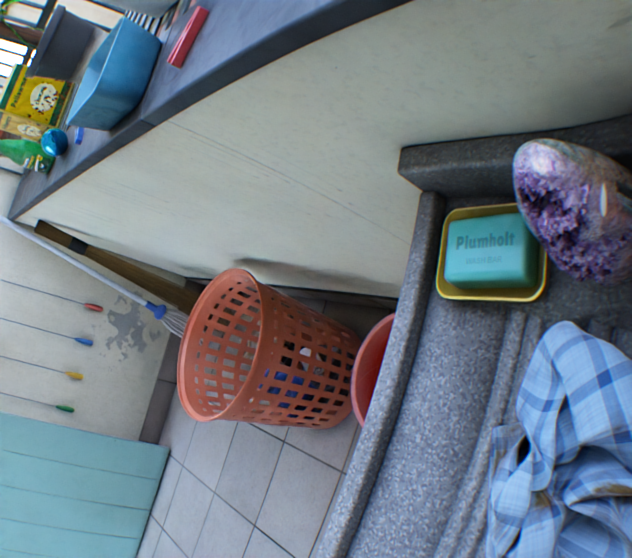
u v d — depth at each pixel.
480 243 0.372
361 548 0.447
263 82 0.429
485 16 0.216
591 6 0.187
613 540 0.223
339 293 1.462
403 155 0.445
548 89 0.247
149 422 2.481
